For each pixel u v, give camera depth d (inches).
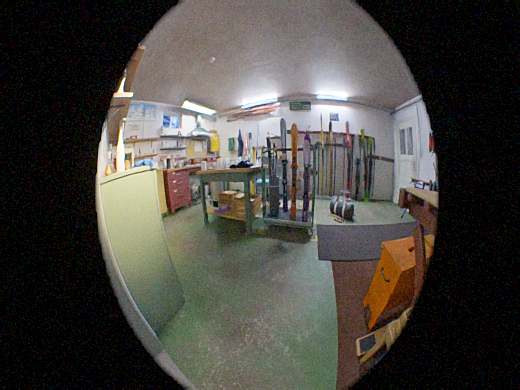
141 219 17.03
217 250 54.64
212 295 32.14
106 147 10.69
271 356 17.12
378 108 87.74
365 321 17.51
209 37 38.11
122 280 8.20
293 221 64.73
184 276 36.50
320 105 116.47
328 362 12.84
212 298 31.10
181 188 100.01
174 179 91.46
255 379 11.91
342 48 42.16
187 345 15.09
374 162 99.95
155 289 17.77
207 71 66.90
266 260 49.54
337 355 13.47
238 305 30.27
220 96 110.57
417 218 6.39
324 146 123.64
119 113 10.39
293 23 35.25
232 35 41.67
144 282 15.00
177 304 23.66
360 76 59.44
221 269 43.70
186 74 60.44
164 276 21.58
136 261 14.08
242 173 63.60
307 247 55.47
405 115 53.97
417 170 47.09
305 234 66.16
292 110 128.40
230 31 38.56
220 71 71.54
